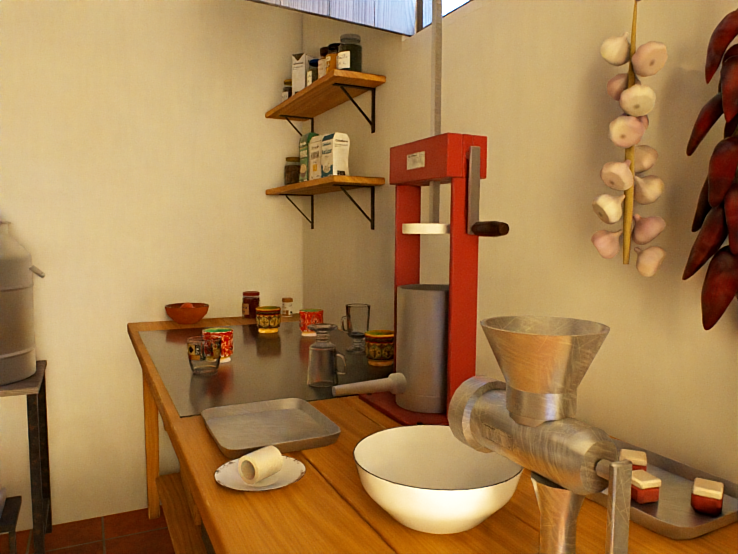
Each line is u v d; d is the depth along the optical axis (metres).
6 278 1.789
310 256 2.518
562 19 1.164
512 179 1.316
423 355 1.141
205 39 2.355
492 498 0.662
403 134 1.758
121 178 2.257
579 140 1.134
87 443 2.274
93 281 2.241
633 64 0.897
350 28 2.080
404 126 1.751
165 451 2.409
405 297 1.158
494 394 0.625
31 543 2.105
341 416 1.161
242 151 2.457
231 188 2.448
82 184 2.198
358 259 2.075
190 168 2.368
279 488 0.834
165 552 2.063
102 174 2.226
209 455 0.953
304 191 2.233
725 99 0.743
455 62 1.503
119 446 2.328
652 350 1.000
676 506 0.777
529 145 1.263
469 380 0.657
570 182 1.159
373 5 1.651
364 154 2.006
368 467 0.788
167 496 2.130
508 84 1.319
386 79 1.846
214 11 2.362
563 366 0.525
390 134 1.832
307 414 1.159
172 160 2.335
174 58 2.308
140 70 2.257
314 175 2.079
